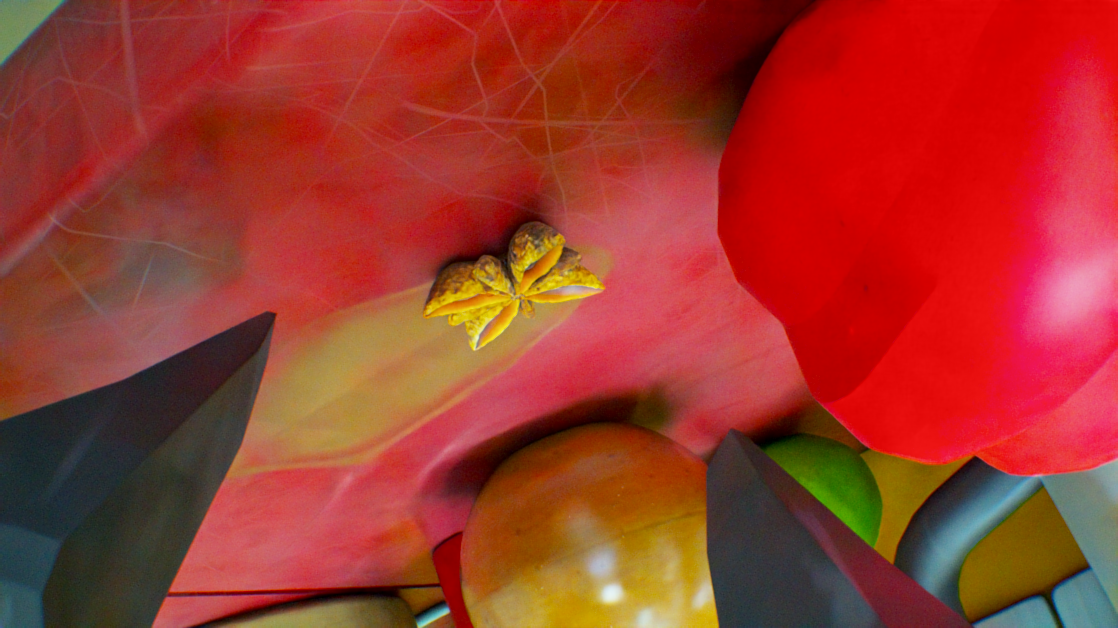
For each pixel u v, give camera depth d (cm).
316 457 25.5
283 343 19.5
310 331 19.5
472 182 16.9
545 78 15.1
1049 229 11.2
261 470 25.0
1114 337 12.4
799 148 13.9
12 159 14.2
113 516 10.2
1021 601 46.5
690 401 32.6
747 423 37.9
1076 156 11.0
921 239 12.4
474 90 14.7
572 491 27.8
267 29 12.3
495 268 18.4
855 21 13.0
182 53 12.7
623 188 18.9
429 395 24.1
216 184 14.4
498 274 18.5
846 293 14.0
